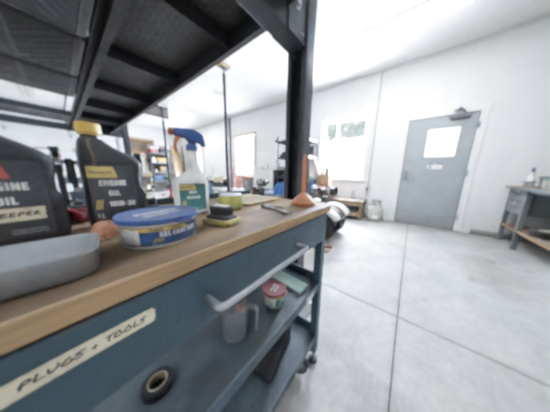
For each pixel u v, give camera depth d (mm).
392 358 940
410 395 791
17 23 855
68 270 205
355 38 2638
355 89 3765
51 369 184
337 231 2958
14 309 172
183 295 284
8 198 284
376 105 3569
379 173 3704
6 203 284
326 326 1118
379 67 3335
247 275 399
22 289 186
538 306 1366
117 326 221
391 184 3599
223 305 296
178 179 502
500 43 2573
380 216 3493
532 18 2386
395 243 2491
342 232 2912
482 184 2843
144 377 438
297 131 1066
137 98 1736
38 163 304
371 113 3627
